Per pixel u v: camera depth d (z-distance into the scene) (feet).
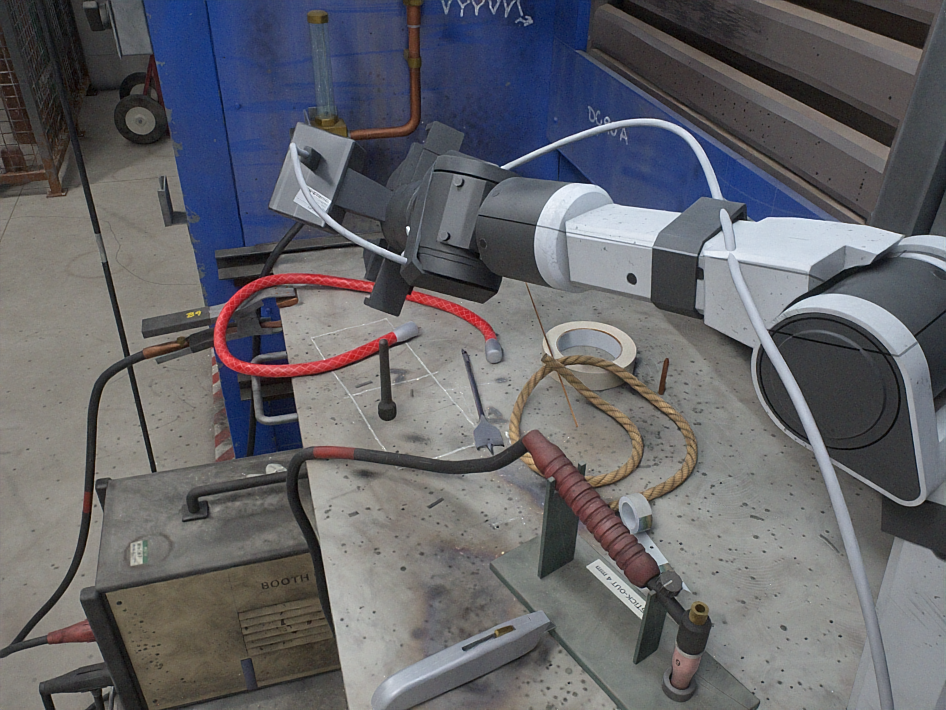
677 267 1.178
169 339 8.740
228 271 4.011
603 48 3.471
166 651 3.733
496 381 3.175
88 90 15.642
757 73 2.676
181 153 3.677
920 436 0.928
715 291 1.133
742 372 3.247
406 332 3.362
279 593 3.717
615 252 1.271
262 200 3.917
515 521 2.567
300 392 3.106
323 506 2.612
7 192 11.865
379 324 3.509
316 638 3.975
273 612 3.779
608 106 3.361
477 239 1.485
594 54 3.541
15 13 11.538
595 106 3.483
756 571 2.412
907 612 1.101
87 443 3.797
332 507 2.608
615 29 3.343
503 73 3.883
